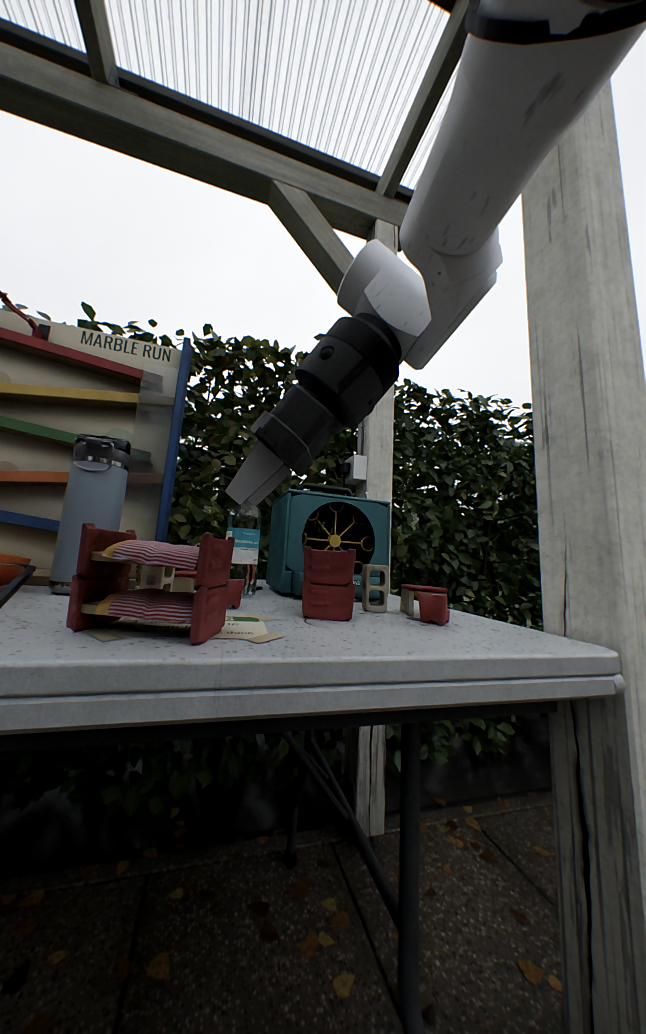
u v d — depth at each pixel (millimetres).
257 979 606
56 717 200
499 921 737
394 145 1178
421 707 270
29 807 952
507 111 150
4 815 918
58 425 681
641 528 392
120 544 282
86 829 892
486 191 185
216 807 1001
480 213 197
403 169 1153
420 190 210
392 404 1104
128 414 722
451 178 187
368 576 501
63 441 644
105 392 677
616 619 366
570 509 427
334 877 812
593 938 355
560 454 448
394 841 929
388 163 1214
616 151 496
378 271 295
